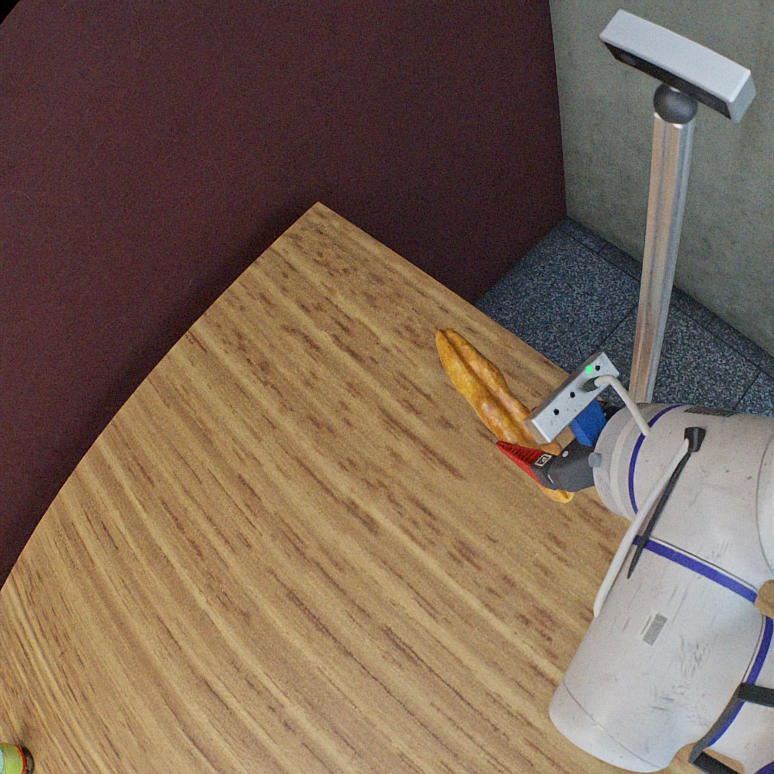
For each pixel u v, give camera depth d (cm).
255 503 87.5
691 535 38.8
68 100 62.7
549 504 81.7
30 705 78.2
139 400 98.0
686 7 99.7
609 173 164.2
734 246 148.1
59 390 93.0
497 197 163.0
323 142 109.5
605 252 188.8
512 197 168.1
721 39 100.5
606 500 51.0
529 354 90.5
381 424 89.4
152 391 98.2
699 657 36.9
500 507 82.5
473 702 73.3
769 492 34.6
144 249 93.0
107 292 91.5
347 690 75.7
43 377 88.3
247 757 73.2
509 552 80.0
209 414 94.5
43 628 83.9
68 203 74.6
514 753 70.2
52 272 79.2
